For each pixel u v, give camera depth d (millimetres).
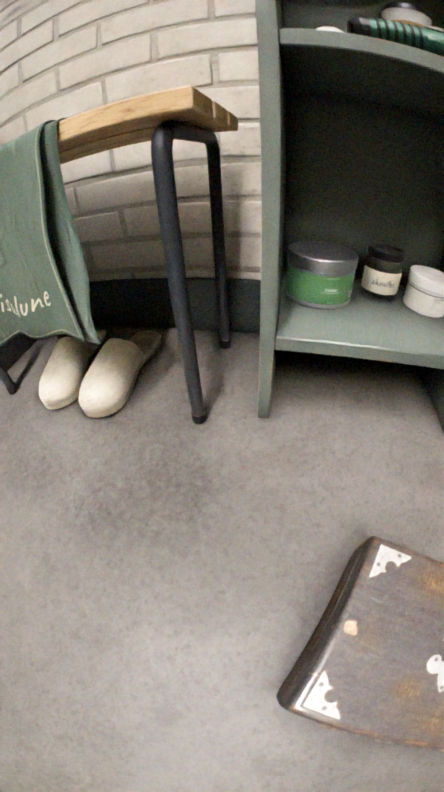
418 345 355
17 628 229
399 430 448
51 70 292
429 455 406
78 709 167
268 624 259
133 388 547
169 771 121
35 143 192
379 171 374
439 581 206
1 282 324
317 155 382
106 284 647
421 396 503
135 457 435
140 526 352
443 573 211
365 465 406
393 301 453
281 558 317
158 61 303
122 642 240
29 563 299
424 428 446
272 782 110
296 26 217
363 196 413
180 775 118
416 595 201
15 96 321
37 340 717
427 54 108
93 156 445
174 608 275
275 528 347
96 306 697
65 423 489
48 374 507
